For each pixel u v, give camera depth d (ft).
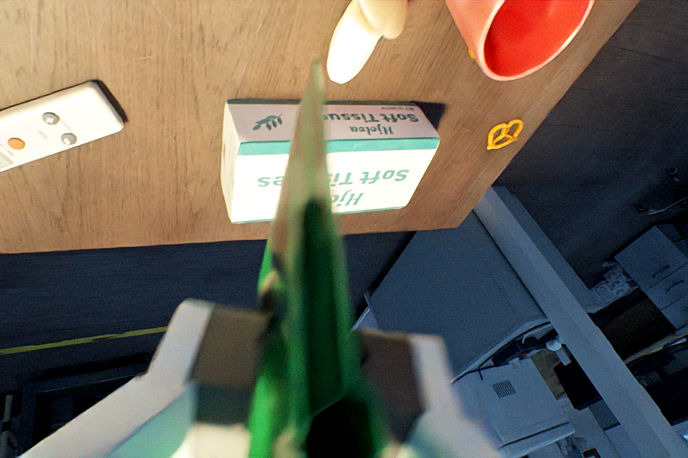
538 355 13.916
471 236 5.955
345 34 1.270
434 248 6.625
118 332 6.823
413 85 1.642
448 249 6.343
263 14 1.249
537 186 7.521
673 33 5.545
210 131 1.506
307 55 1.398
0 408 7.480
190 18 1.192
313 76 0.339
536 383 6.516
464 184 2.290
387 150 1.530
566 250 10.412
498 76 1.311
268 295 0.247
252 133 1.337
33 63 1.151
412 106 1.678
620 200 9.128
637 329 12.545
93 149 1.412
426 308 6.868
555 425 6.136
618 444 13.756
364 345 0.225
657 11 5.146
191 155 1.560
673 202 9.238
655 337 12.131
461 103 1.803
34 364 6.751
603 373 4.731
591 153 7.239
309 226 0.253
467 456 0.179
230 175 1.460
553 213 8.575
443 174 2.158
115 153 1.451
